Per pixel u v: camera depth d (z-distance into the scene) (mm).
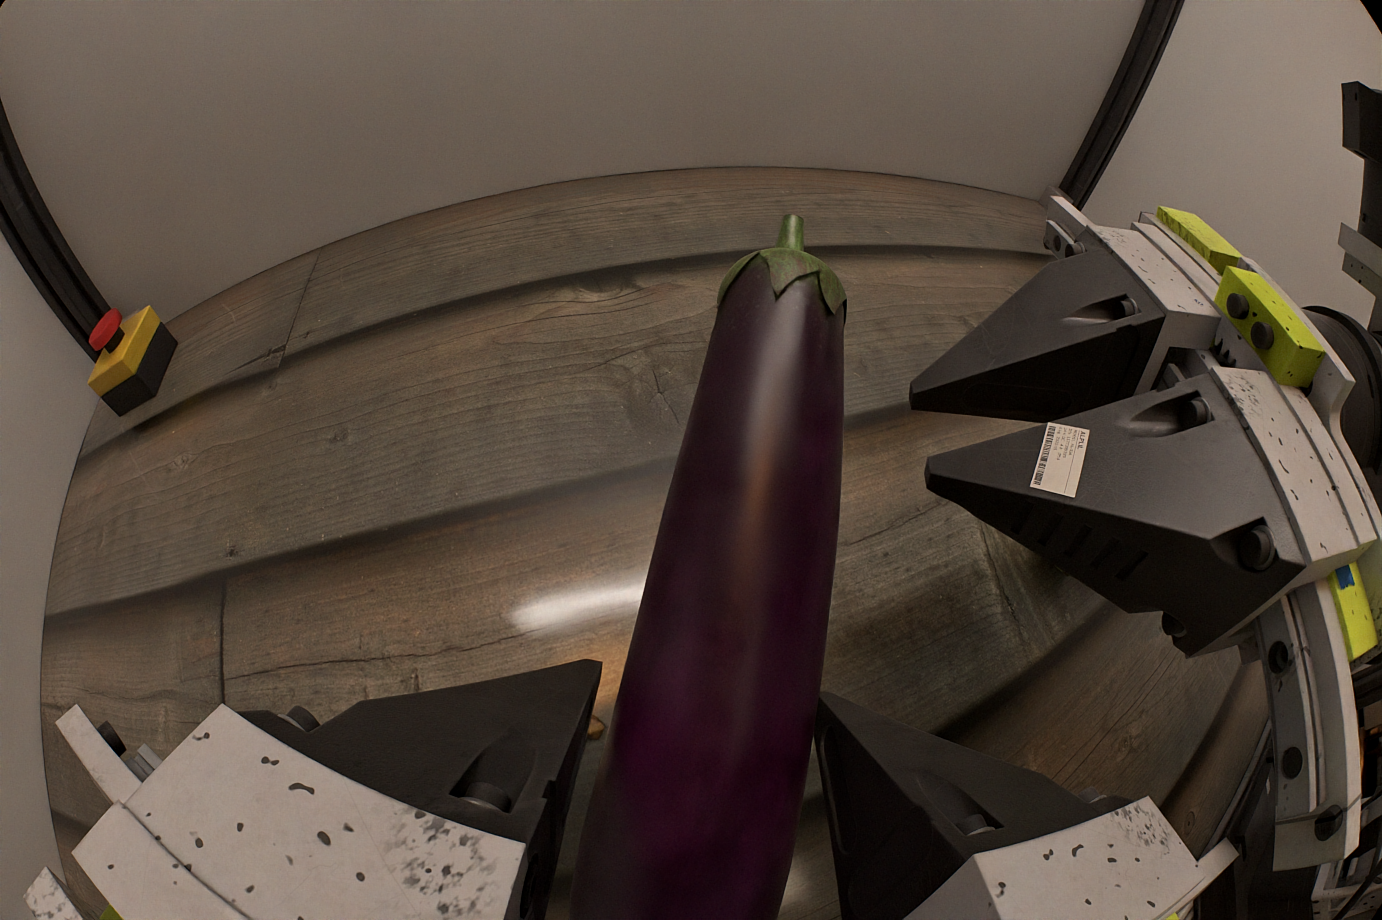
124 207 155
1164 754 151
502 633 182
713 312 286
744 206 361
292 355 250
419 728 51
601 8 237
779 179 397
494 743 54
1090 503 57
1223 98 168
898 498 229
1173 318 59
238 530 186
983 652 190
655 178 377
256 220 259
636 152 363
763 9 262
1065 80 323
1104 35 248
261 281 293
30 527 110
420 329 265
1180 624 50
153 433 207
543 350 260
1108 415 62
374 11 173
